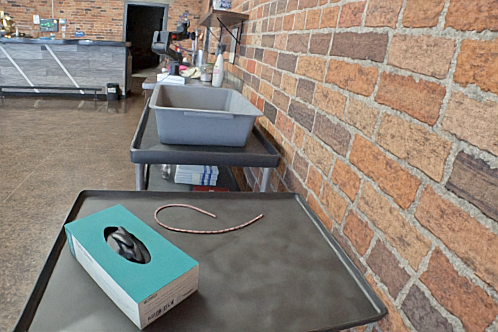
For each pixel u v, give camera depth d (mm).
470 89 333
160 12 11781
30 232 1587
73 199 2001
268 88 1247
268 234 672
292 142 969
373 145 553
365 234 566
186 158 853
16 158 2432
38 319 368
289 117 1001
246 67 1678
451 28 356
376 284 516
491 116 304
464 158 345
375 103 546
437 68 388
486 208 309
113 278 399
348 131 643
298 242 659
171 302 437
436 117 395
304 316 464
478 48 317
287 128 1017
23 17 6347
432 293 381
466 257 332
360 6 580
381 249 513
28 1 6212
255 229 684
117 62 4861
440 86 385
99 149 2901
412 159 447
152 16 11788
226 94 1359
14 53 4346
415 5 421
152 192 741
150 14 11729
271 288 517
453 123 364
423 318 391
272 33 1208
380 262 512
